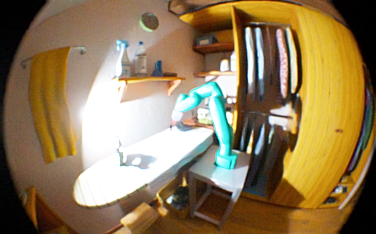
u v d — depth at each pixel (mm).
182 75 1189
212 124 1212
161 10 730
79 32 310
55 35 173
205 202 1137
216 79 1520
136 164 572
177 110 806
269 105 1202
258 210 892
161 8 720
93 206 265
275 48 934
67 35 249
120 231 655
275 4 398
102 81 559
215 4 964
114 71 610
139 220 669
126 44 541
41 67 153
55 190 274
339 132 345
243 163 740
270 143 1023
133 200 861
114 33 511
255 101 1298
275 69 1030
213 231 760
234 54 1124
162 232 752
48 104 241
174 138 891
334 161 380
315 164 537
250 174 1043
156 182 485
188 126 1012
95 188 356
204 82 1611
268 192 1031
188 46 1172
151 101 924
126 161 588
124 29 556
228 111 1127
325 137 461
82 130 496
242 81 1018
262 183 1162
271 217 740
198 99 661
